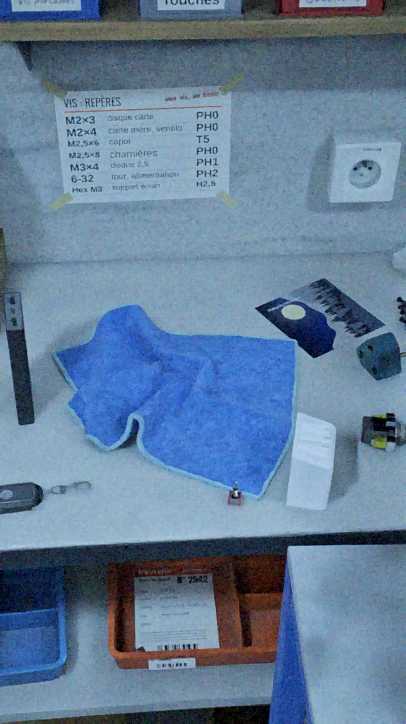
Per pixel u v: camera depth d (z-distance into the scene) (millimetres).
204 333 1252
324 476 1013
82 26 1014
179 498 1055
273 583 1381
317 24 1032
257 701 1265
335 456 1105
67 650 1301
